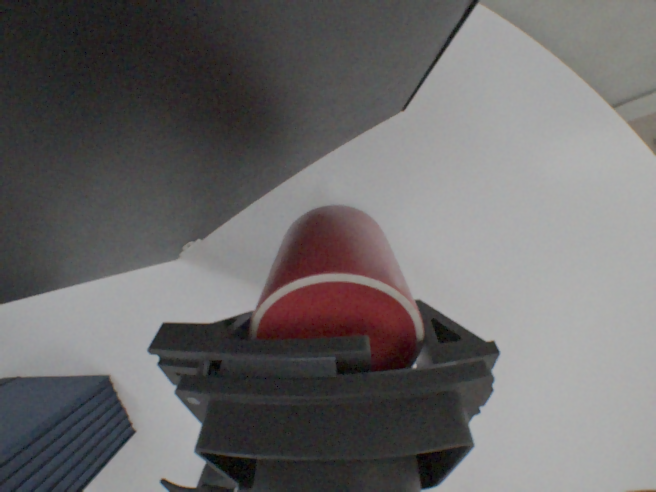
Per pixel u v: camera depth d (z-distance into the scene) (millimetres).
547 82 241
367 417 72
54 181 53
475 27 236
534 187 251
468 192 252
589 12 303
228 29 51
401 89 170
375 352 127
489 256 257
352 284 110
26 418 160
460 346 113
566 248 256
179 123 74
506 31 236
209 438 67
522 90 242
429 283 258
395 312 117
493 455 278
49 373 269
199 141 92
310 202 252
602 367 270
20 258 63
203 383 81
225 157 120
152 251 170
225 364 91
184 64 53
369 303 115
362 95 145
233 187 167
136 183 87
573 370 269
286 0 51
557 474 286
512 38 236
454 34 119
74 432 187
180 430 272
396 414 71
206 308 260
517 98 243
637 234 255
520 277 258
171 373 102
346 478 59
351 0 61
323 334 122
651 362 272
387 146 248
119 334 263
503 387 269
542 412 274
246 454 63
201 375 84
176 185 112
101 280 258
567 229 255
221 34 51
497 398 270
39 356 267
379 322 119
